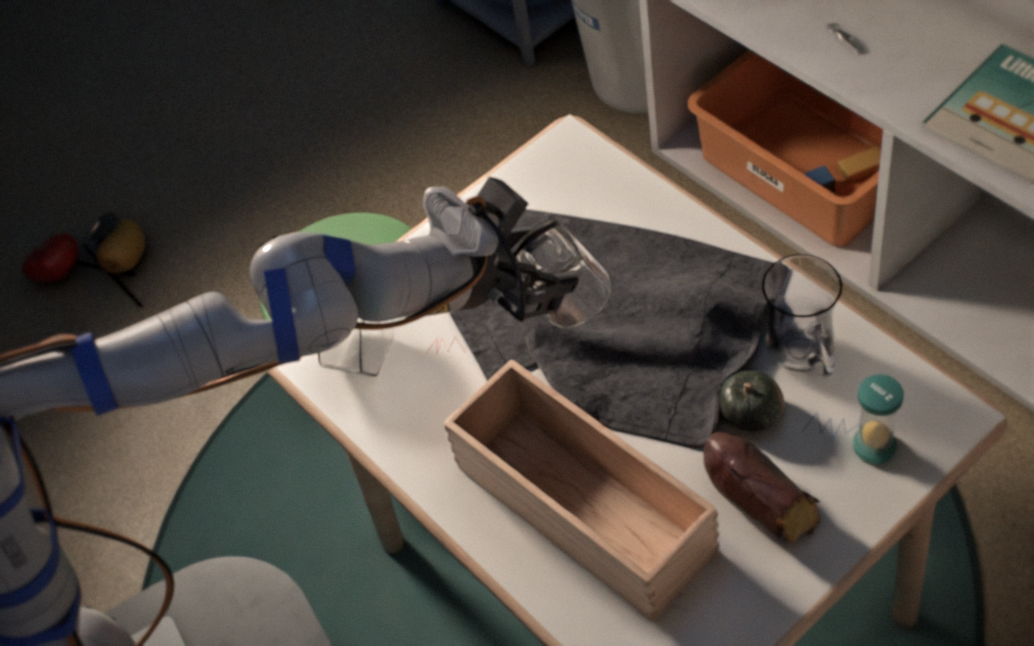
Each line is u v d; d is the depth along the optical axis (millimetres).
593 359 1739
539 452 1675
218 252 2636
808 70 2165
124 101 2914
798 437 1650
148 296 2594
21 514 1181
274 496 2300
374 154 2736
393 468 1694
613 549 1488
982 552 2097
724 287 1735
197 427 2407
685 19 2458
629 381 1720
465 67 2848
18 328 2587
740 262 1806
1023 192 1975
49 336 2567
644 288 1789
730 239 1836
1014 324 2304
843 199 2321
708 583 1556
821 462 1627
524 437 1690
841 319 1740
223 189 2731
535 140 1984
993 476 2168
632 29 2525
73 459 2400
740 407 1630
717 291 1731
